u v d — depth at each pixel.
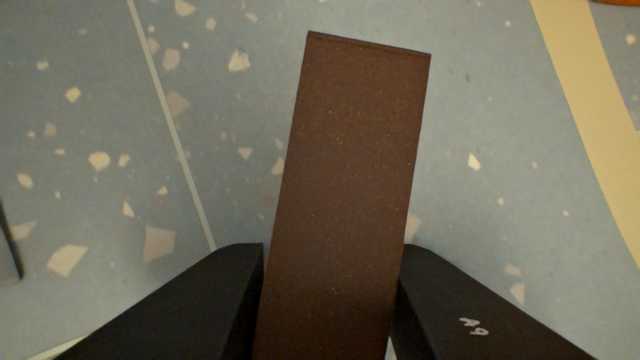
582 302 0.140
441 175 0.140
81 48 0.138
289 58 0.141
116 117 0.137
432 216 0.139
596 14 0.147
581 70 0.145
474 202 0.140
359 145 0.100
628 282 0.141
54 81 0.137
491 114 0.143
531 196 0.141
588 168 0.143
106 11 0.139
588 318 0.139
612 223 0.142
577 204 0.142
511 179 0.141
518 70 0.144
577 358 0.069
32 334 0.131
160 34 0.139
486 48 0.144
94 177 0.135
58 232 0.133
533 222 0.141
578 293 0.140
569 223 0.141
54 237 0.133
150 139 0.137
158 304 0.085
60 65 0.137
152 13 0.140
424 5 0.144
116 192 0.135
